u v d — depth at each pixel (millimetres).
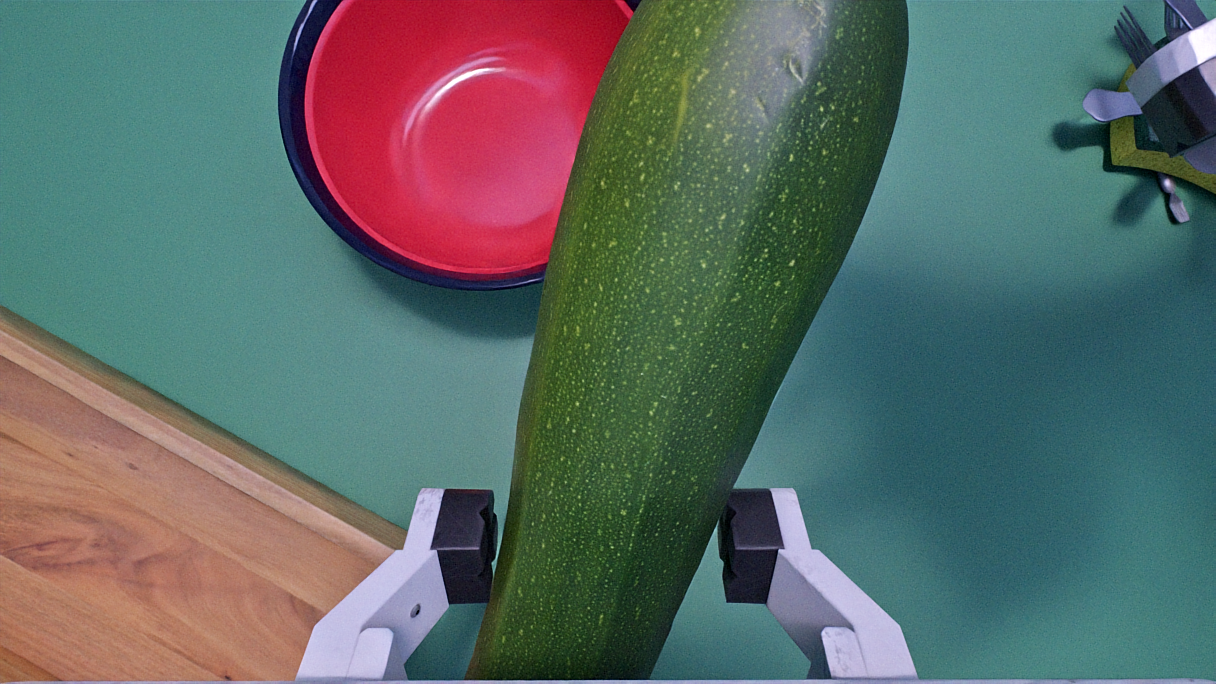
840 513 390
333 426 385
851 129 107
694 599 382
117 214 394
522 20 379
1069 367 405
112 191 395
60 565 360
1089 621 389
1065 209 416
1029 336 406
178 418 351
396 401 388
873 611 125
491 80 393
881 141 113
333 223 312
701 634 380
